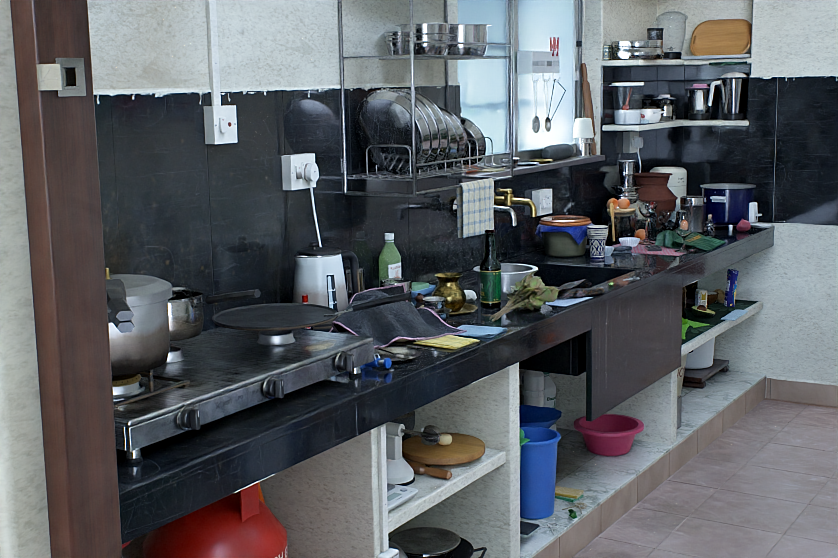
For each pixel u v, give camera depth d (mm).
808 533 3777
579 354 3701
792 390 5270
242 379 2341
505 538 3276
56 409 1028
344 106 3420
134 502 1991
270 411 2424
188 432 2290
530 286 3387
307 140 3297
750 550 3650
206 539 2500
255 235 3135
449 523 3367
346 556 2726
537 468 3590
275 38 3154
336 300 3128
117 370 2165
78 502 1046
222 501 2584
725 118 5261
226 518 2532
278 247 3221
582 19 4999
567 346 3703
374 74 3560
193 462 2109
